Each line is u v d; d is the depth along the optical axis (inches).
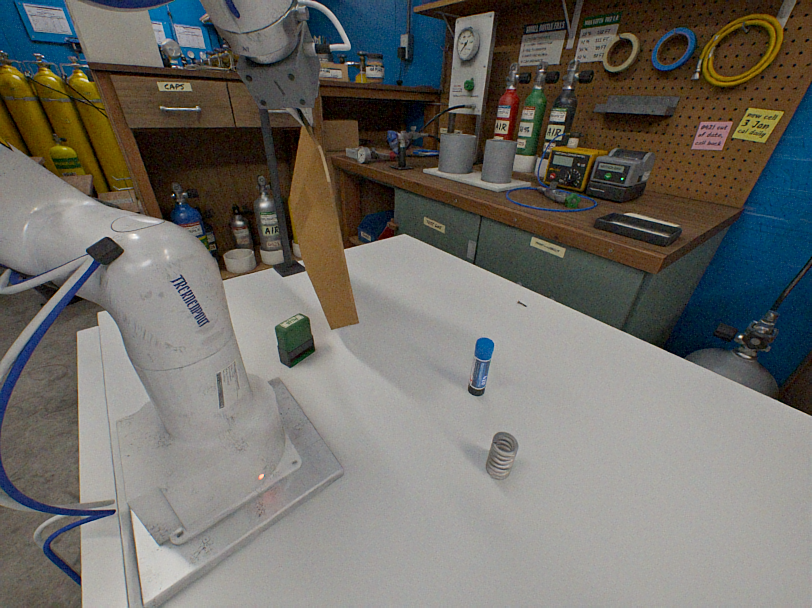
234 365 12.19
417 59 72.99
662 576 12.45
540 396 19.97
